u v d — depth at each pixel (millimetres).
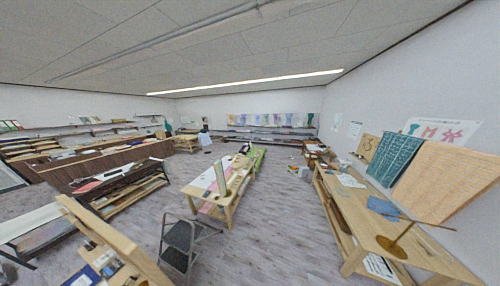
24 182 2361
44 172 1784
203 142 3640
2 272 1017
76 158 2046
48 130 2715
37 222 1104
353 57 1539
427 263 665
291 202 1793
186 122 5967
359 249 814
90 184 1409
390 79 1251
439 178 696
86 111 3210
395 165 962
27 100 2466
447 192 664
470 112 690
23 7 700
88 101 3228
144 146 3048
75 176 2058
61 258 1173
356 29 983
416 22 919
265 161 3225
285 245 1232
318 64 1753
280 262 1097
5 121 2193
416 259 684
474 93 682
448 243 731
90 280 657
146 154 3109
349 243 1096
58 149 2716
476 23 698
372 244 764
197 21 843
